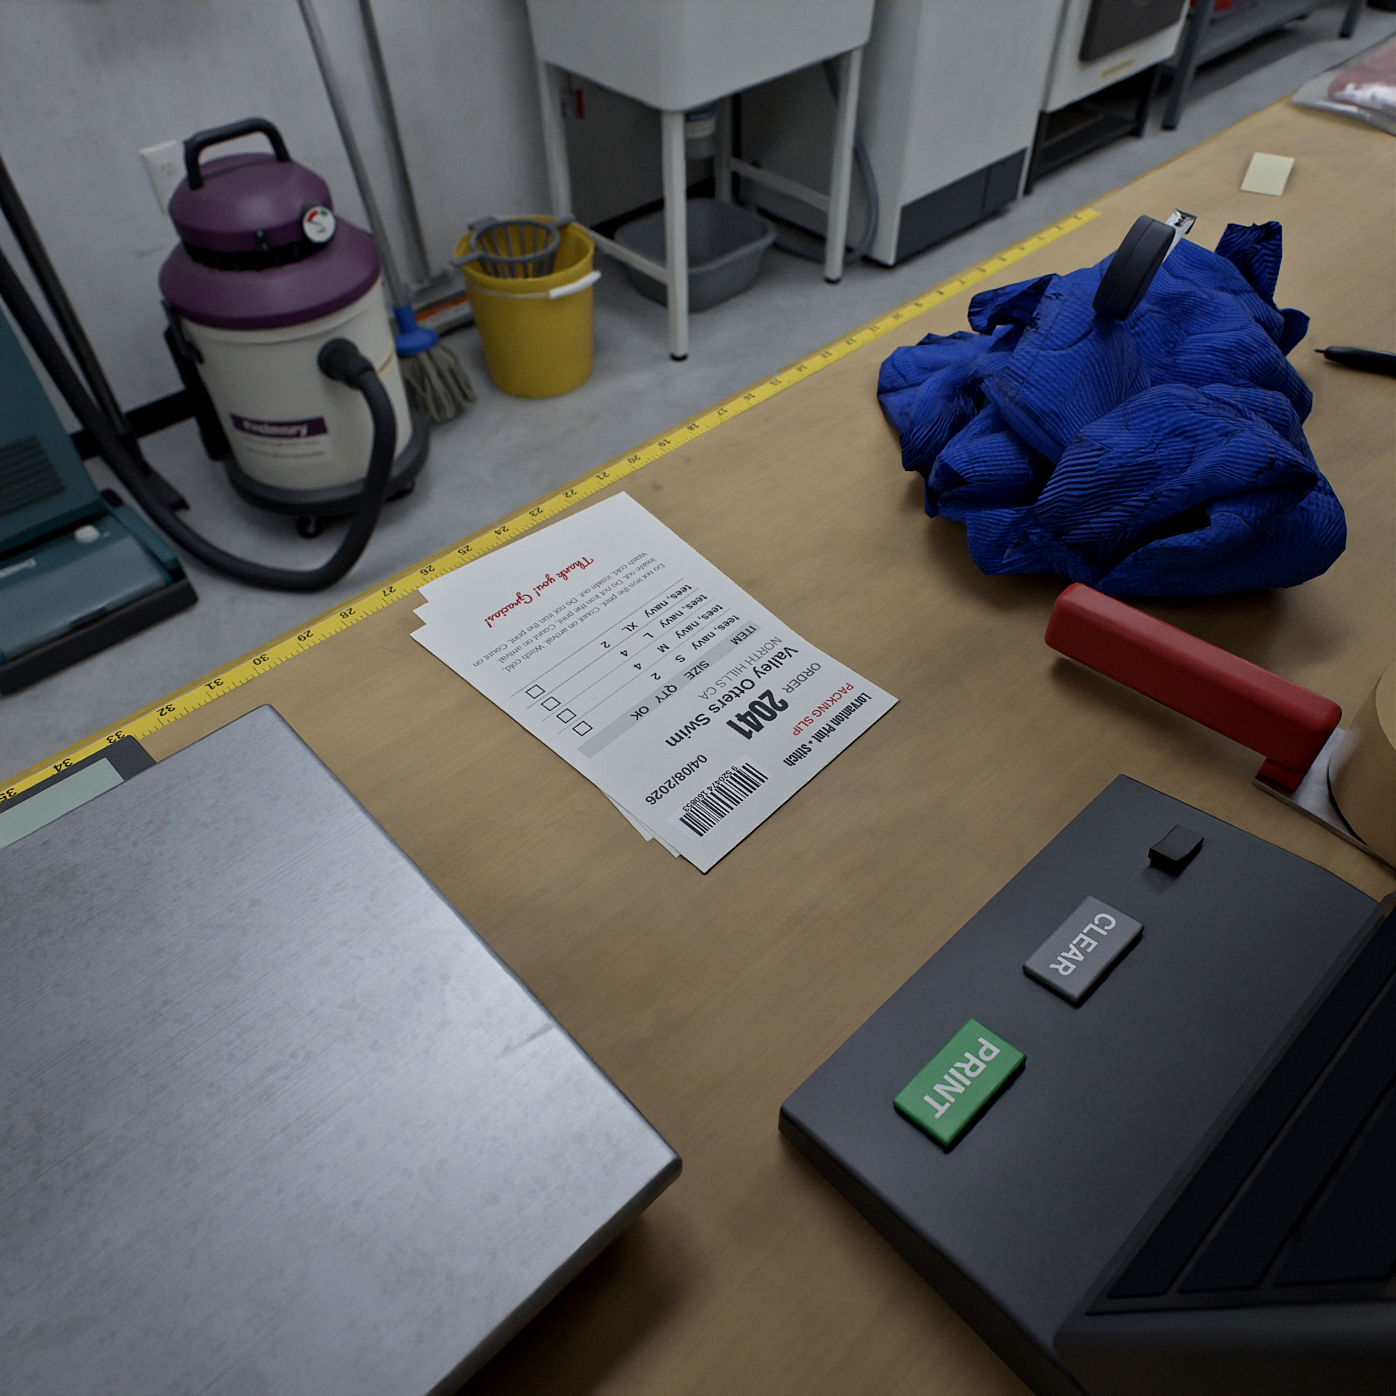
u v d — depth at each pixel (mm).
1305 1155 282
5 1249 336
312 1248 334
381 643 576
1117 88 3538
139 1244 336
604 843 489
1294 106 1060
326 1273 330
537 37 2217
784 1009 435
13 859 431
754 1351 355
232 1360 315
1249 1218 278
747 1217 383
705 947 454
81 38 1843
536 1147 354
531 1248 334
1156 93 3504
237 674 561
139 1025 384
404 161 2285
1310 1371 222
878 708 541
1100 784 510
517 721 537
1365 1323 209
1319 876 428
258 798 450
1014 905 439
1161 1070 376
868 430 705
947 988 413
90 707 1762
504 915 465
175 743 531
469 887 474
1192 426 547
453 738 531
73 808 469
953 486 643
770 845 488
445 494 2134
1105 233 887
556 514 649
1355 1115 279
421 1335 319
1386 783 460
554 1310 364
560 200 2476
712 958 450
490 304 2196
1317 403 720
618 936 457
